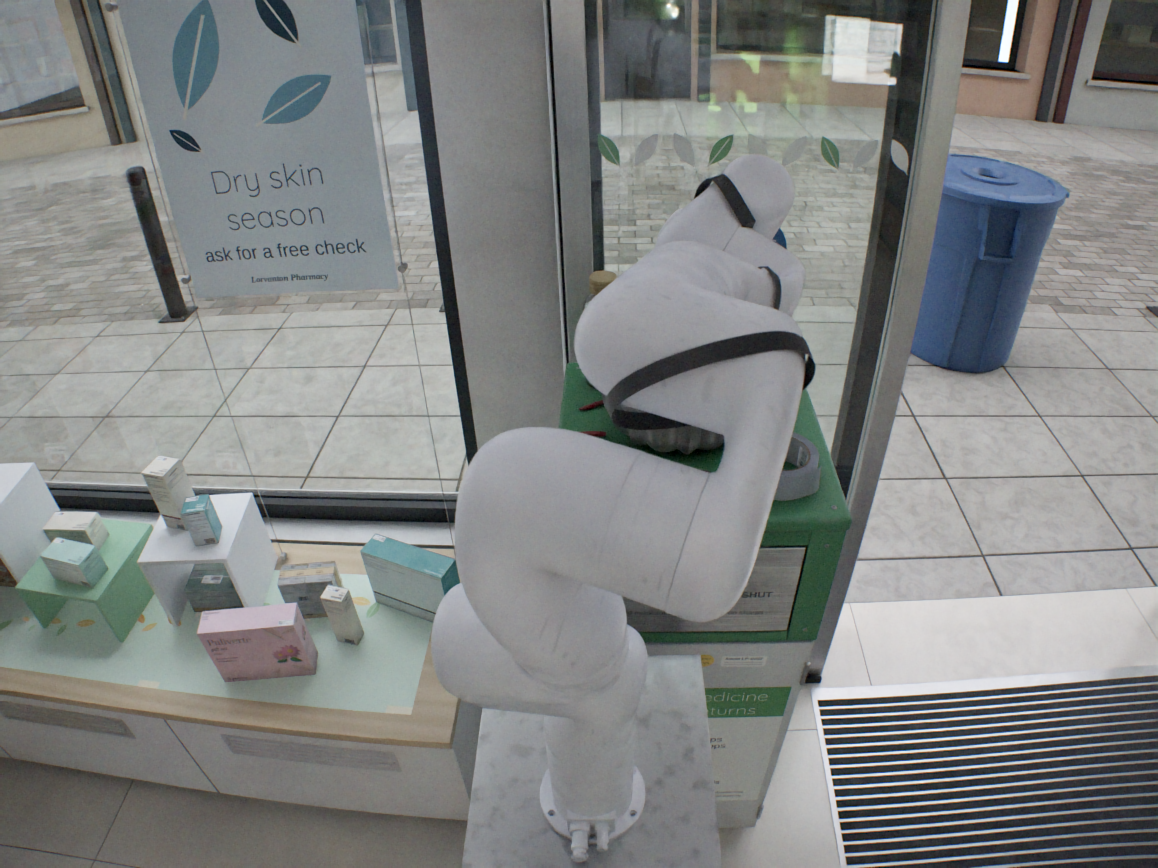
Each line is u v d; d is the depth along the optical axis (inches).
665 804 32.36
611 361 17.56
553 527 15.97
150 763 62.94
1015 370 126.29
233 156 47.48
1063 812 60.82
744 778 56.41
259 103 45.28
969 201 108.00
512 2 43.73
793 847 61.80
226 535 61.38
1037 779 63.93
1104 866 56.21
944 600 84.52
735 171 26.79
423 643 62.23
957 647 78.64
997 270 113.21
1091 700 70.35
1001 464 104.76
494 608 16.81
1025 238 108.85
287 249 51.50
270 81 44.41
